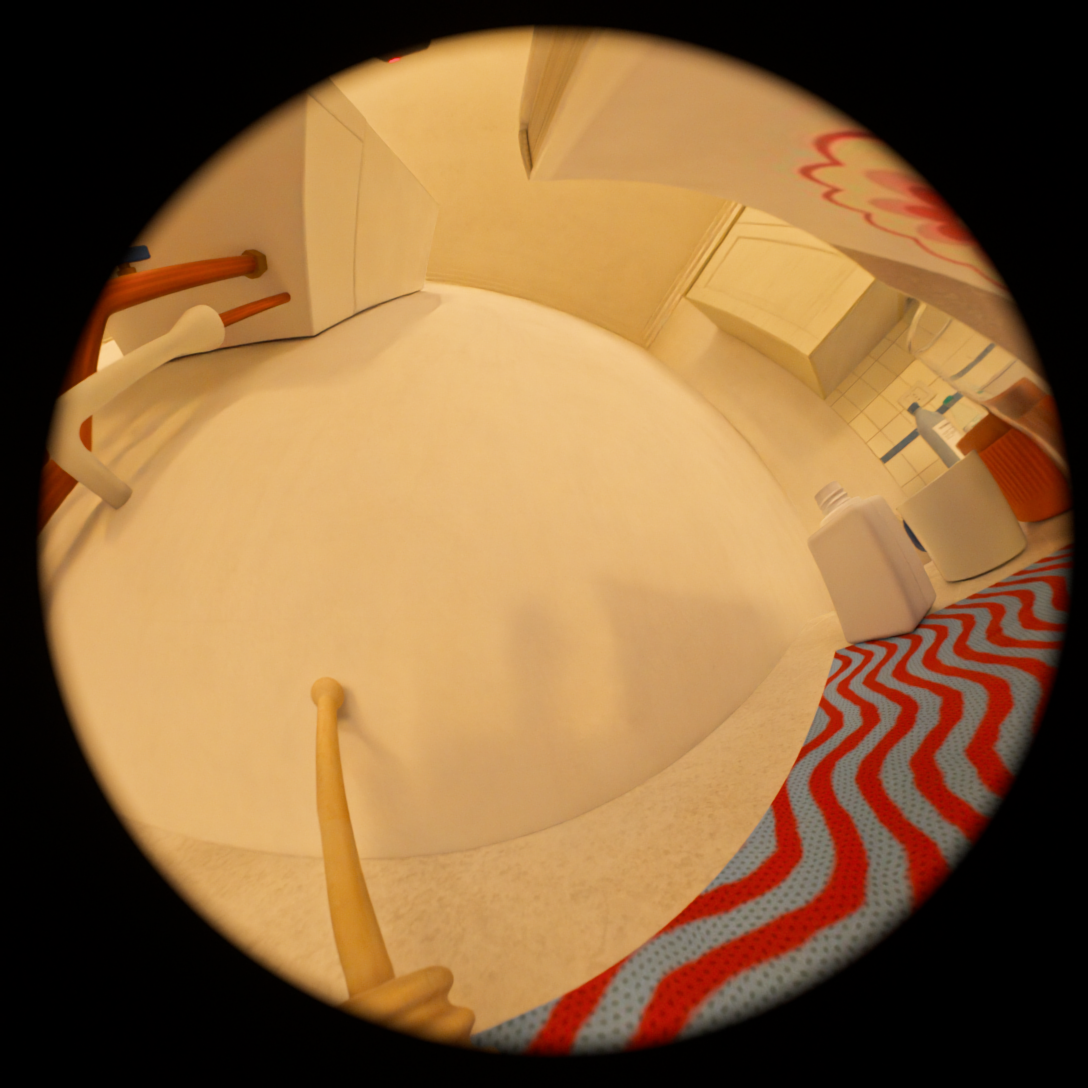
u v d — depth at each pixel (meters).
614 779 0.072
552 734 0.077
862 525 0.076
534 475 0.148
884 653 0.050
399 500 0.104
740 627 0.153
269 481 0.074
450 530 0.108
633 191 0.420
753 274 0.378
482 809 0.051
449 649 0.082
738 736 0.077
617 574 0.132
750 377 0.762
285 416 0.093
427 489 0.114
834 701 0.053
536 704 0.082
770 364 0.651
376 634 0.072
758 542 0.255
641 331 1.273
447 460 0.128
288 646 0.052
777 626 0.180
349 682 0.059
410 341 0.204
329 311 0.150
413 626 0.080
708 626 0.139
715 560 0.182
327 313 0.149
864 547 0.076
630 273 0.888
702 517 0.210
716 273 0.504
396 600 0.082
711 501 0.241
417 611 0.084
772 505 0.418
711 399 0.992
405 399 0.144
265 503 0.069
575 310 1.089
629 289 0.989
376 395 0.135
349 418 0.115
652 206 0.486
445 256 0.659
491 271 0.807
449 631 0.085
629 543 0.148
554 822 0.055
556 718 0.082
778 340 0.421
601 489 0.166
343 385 0.128
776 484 0.648
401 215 0.152
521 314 0.517
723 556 0.192
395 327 0.221
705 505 0.228
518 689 0.083
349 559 0.081
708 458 0.331
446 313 0.323
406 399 0.144
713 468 0.314
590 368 0.347
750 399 0.792
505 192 0.414
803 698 0.074
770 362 0.648
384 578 0.084
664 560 0.154
